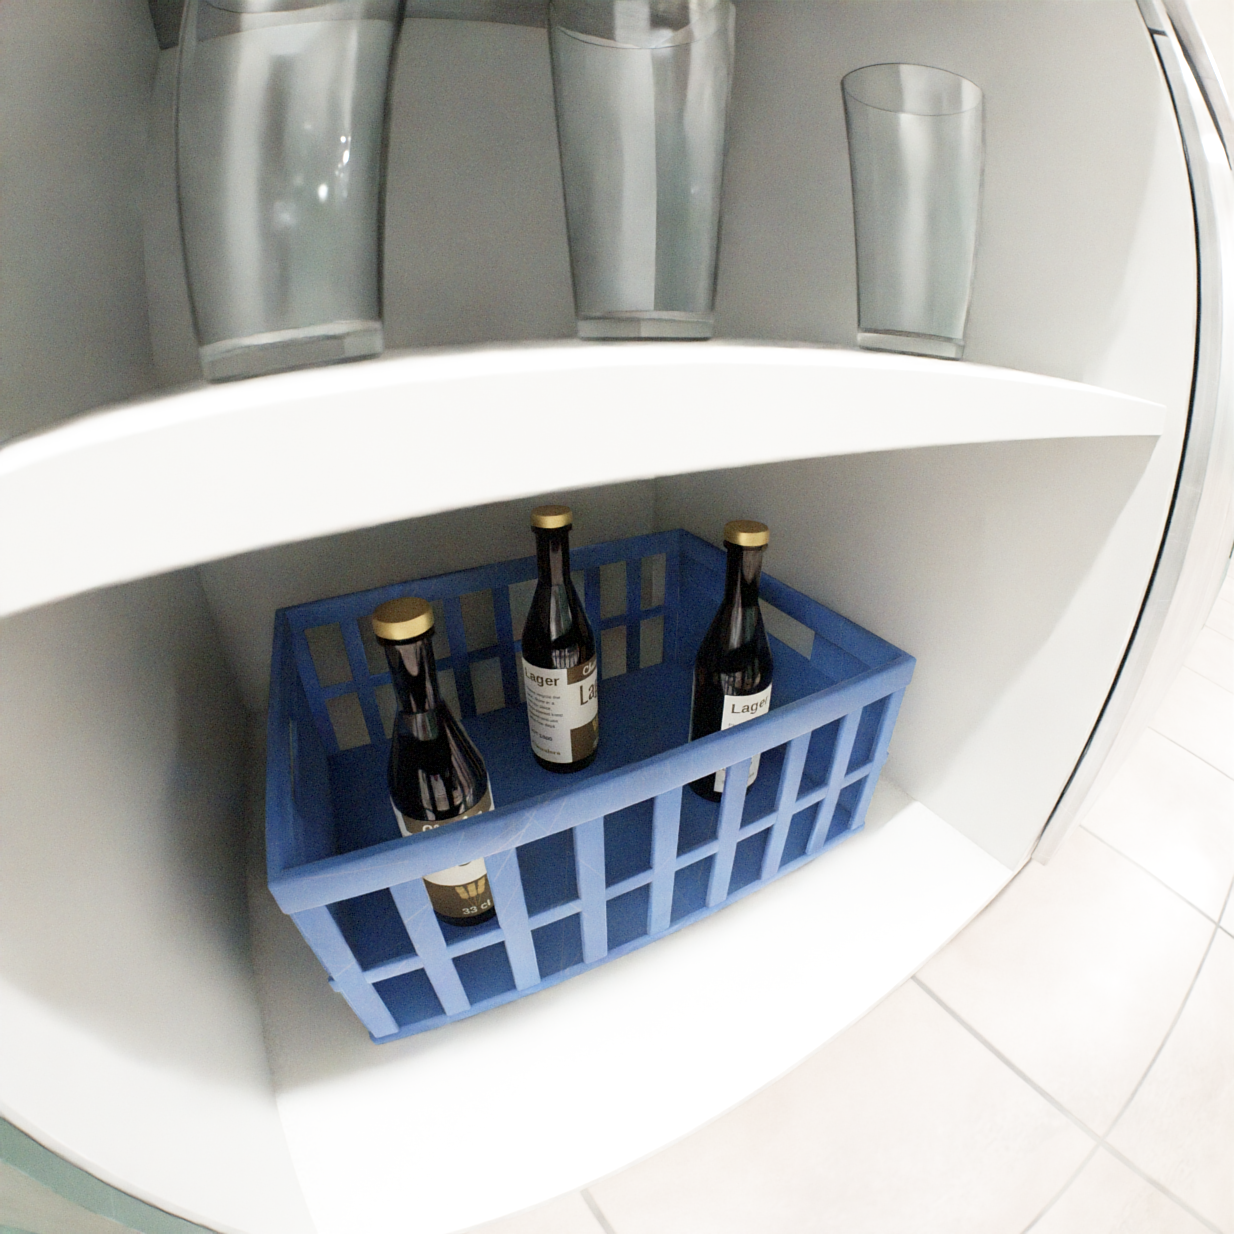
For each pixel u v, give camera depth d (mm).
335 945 240
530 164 518
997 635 382
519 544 699
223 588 544
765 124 425
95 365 275
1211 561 432
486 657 558
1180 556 260
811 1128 322
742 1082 277
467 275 542
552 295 594
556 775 503
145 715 295
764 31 374
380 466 68
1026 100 226
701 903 380
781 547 576
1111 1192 163
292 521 65
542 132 506
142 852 232
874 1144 299
